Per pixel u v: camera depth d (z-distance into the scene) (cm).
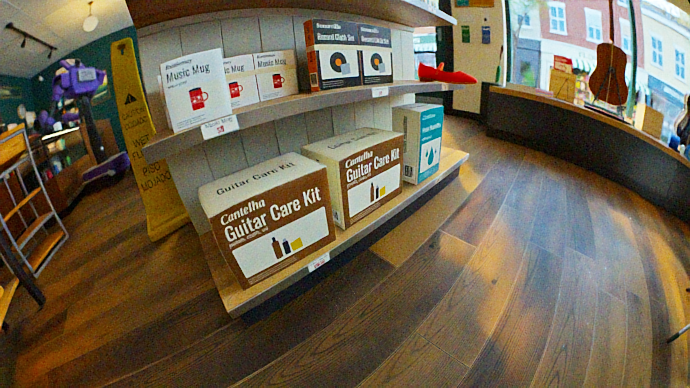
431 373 34.3
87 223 98.0
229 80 41.0
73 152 162.3
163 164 78.8
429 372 34.6
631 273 30.6
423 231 73.5
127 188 146.9
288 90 51.5
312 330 46.7
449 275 56.0
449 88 74.8
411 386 32.7
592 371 17.8
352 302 52.9
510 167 110.8
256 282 44.0
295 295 54.5
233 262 38.8
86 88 118.1
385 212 63.4
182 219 86.9
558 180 92.6
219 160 57.9
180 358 36.9
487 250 61.3
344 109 81.4
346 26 48.0
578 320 31.0
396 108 68.5
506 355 32.6
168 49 36.5
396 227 77.0
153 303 50.5
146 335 40.2
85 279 53.2
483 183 97.5
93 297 46.4
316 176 44.2
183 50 39.3
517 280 49.0
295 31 56.9
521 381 26.0
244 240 38.8
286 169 45.8
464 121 215.0
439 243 67.5
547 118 114.6
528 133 132.2
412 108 66.4
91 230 89.2
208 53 27.1
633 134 56.7
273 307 50.6
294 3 47.7
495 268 54.6
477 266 56.8
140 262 66.6
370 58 57.2
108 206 118.9
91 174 151.8
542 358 28.1
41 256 51.7
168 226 82.1
